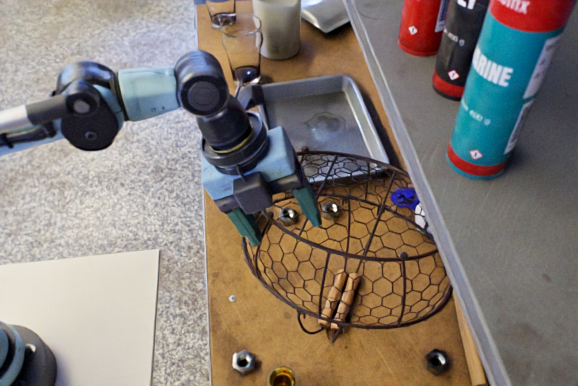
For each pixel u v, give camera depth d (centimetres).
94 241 201.0
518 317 39.2
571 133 51.7
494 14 37.5
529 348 37.6
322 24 131.2
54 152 232.6
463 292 42.0
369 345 79.8
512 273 41.6
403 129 52.8
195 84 46.0
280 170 53.7
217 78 46.3
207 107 47.7
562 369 36.6
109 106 43.6
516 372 36.5
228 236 93.5
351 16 69.3
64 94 40.4
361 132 109.5
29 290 90.6
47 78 267.0
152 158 229.2
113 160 228.8
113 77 46.0
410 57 60.2
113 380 80.2
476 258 42.6
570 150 50.2
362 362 78.2
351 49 129.3
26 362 77.6
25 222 207.6
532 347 37.7
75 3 313.1
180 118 245.8
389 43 62.1
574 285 40.8
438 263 89.1
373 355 78.8
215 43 132.0
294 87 115.8
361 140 108.1
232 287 86.8
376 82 60.3
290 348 79.8
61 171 225.1
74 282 91.4
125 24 297.8
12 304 88.9
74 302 88.9
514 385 35.9
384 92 58.0
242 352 77.8
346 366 77.8
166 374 167.0
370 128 105.6
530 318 39.1
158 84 46.1
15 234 203.9
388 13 66.2
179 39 287.4
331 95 117.5
